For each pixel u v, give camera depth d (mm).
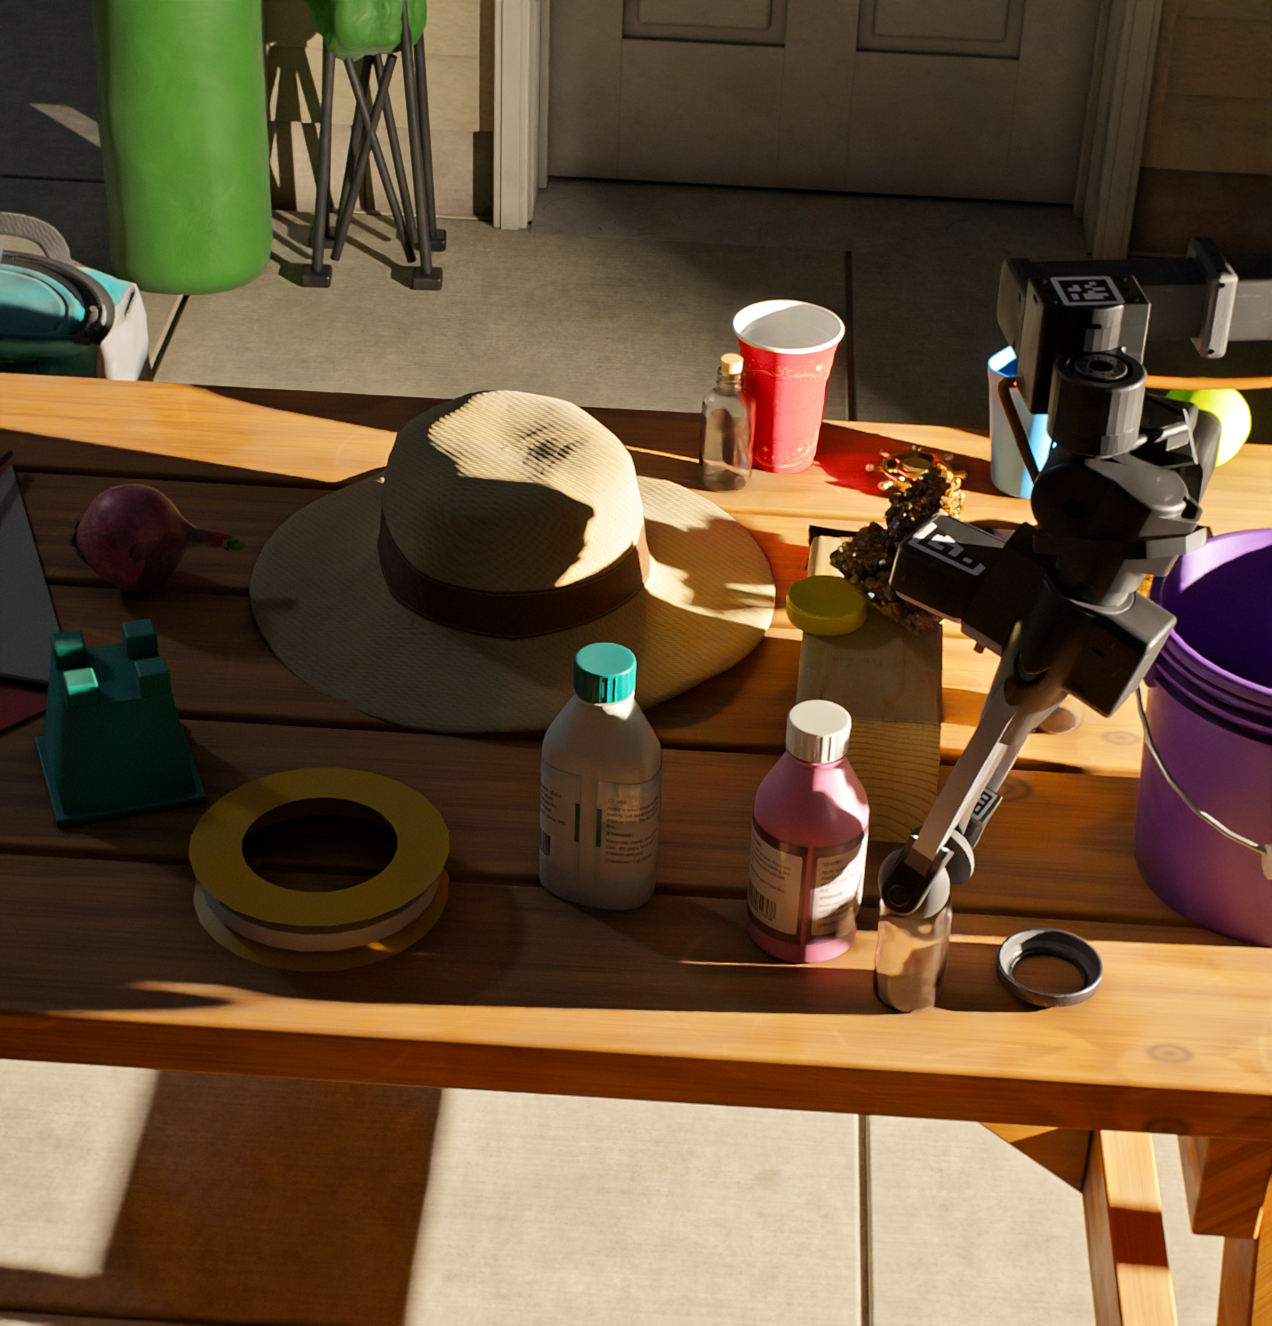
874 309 3929
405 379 3710
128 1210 2425
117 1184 2450
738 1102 1535
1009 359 2019
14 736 1745
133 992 1546
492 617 1807
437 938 1594
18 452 2040
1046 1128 1994
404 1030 1528
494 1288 2363
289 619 1857
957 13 4059
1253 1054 1534
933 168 4191
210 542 1874
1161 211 4079
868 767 1654
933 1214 2453
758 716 1790
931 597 1407
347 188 3959
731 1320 2342
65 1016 1530
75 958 1569
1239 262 1405
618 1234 2420
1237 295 1390
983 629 1403
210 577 1907
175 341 3778
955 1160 2510
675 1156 2503
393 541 1847
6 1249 2382
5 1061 2577
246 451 2053
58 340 2322
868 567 1706
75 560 1919
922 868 1475
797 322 2047
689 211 4165
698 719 1785
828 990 1567
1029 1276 2395
